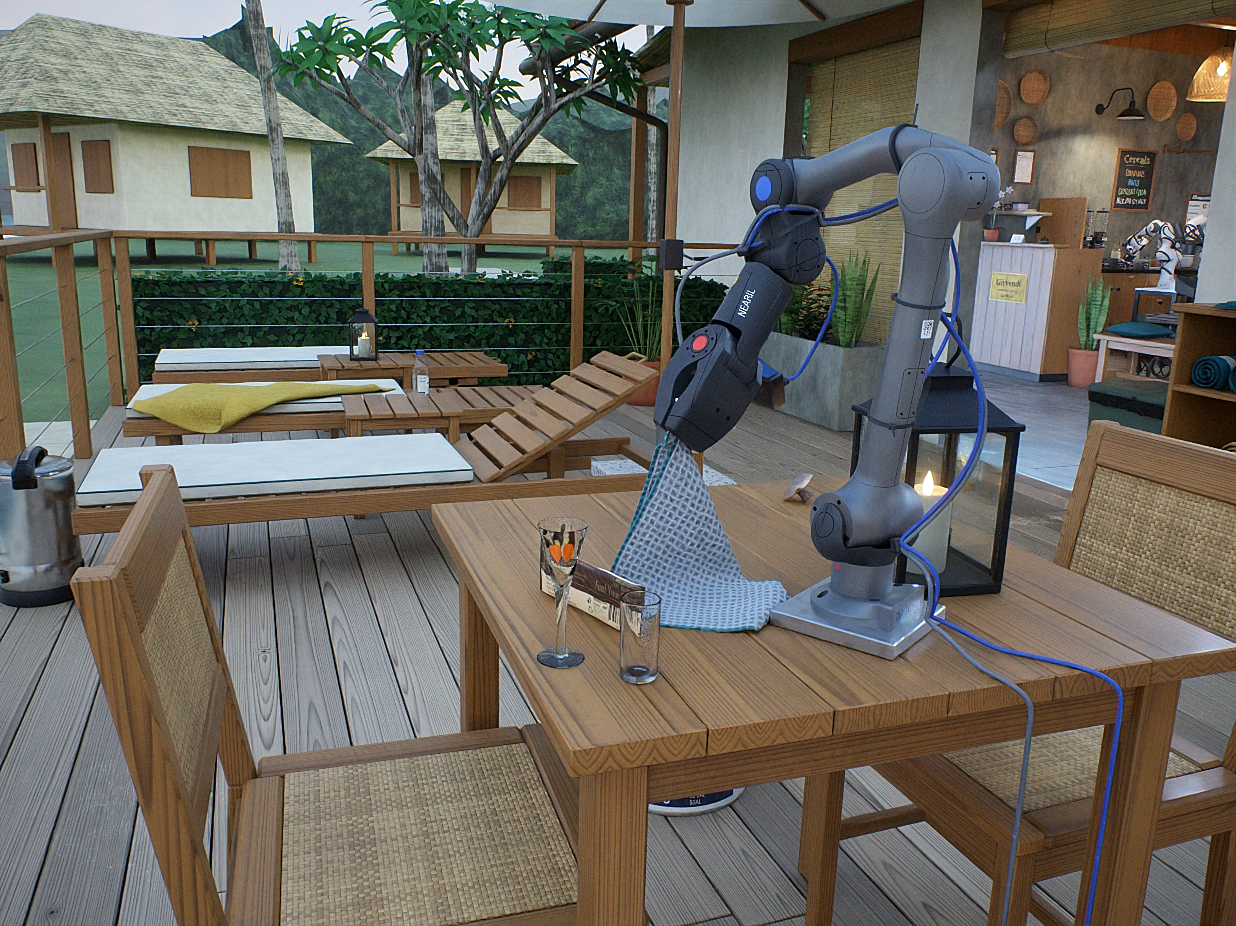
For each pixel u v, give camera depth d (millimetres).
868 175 1017
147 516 1013
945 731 1011
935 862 1900
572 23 7881
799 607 1087
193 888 920
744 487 1653
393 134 7789
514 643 1017
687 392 1077
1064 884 1845
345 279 6797
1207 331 3606
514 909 1070
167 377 5333
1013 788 1332
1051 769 1383
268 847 1158
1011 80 9914
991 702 960
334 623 2928
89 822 1946
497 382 7147
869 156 993
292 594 3142
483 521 1425
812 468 4997
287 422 4317
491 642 1494
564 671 957
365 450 3448
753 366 1117
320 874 1118
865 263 5889
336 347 6102
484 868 1137
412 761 1356
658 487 1118
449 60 8486
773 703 905
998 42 5183
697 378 1075
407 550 3588
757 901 1774
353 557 3498
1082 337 7890
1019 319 8273
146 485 1128
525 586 1177
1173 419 3645
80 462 4693
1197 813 1341
